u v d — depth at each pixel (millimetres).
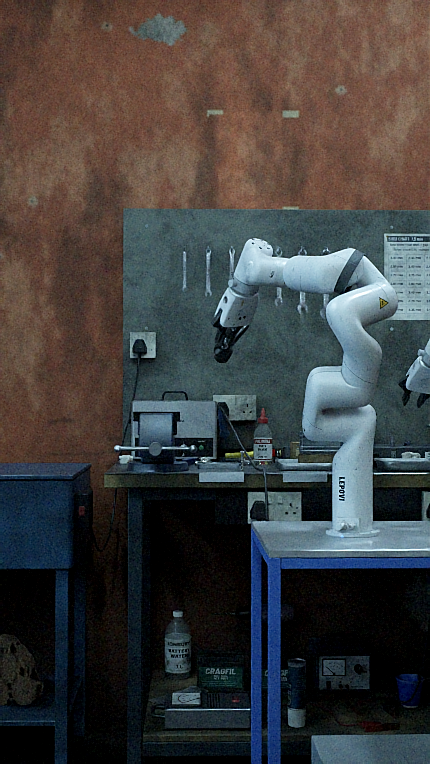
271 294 3160
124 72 3207
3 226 3187
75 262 3190
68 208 3194
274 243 3164
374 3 3232
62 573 2599
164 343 3148
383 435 3159
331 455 2593
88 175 3197
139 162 3202
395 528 2289
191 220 3159
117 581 3171
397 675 2804
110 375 3185
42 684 2695
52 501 2591
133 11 3212
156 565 3175
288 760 2811
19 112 3196
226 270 3158
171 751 2528
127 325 3147
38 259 3188
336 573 3189
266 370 3154
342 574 3189
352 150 3219
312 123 3218
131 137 3203
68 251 3191
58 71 3202
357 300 2005
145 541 3116
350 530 2145
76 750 2888
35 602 3164
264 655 2941
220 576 3180
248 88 3216
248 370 3153
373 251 3171
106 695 3163
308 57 3223
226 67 3216
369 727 2556
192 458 2819
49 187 3194
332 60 3224
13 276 3185
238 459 3046
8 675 2706
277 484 2489
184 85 3211
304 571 3186
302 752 2536
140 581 2536
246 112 3214
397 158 3222
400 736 2327
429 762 2161
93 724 3118
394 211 3175
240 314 2451
